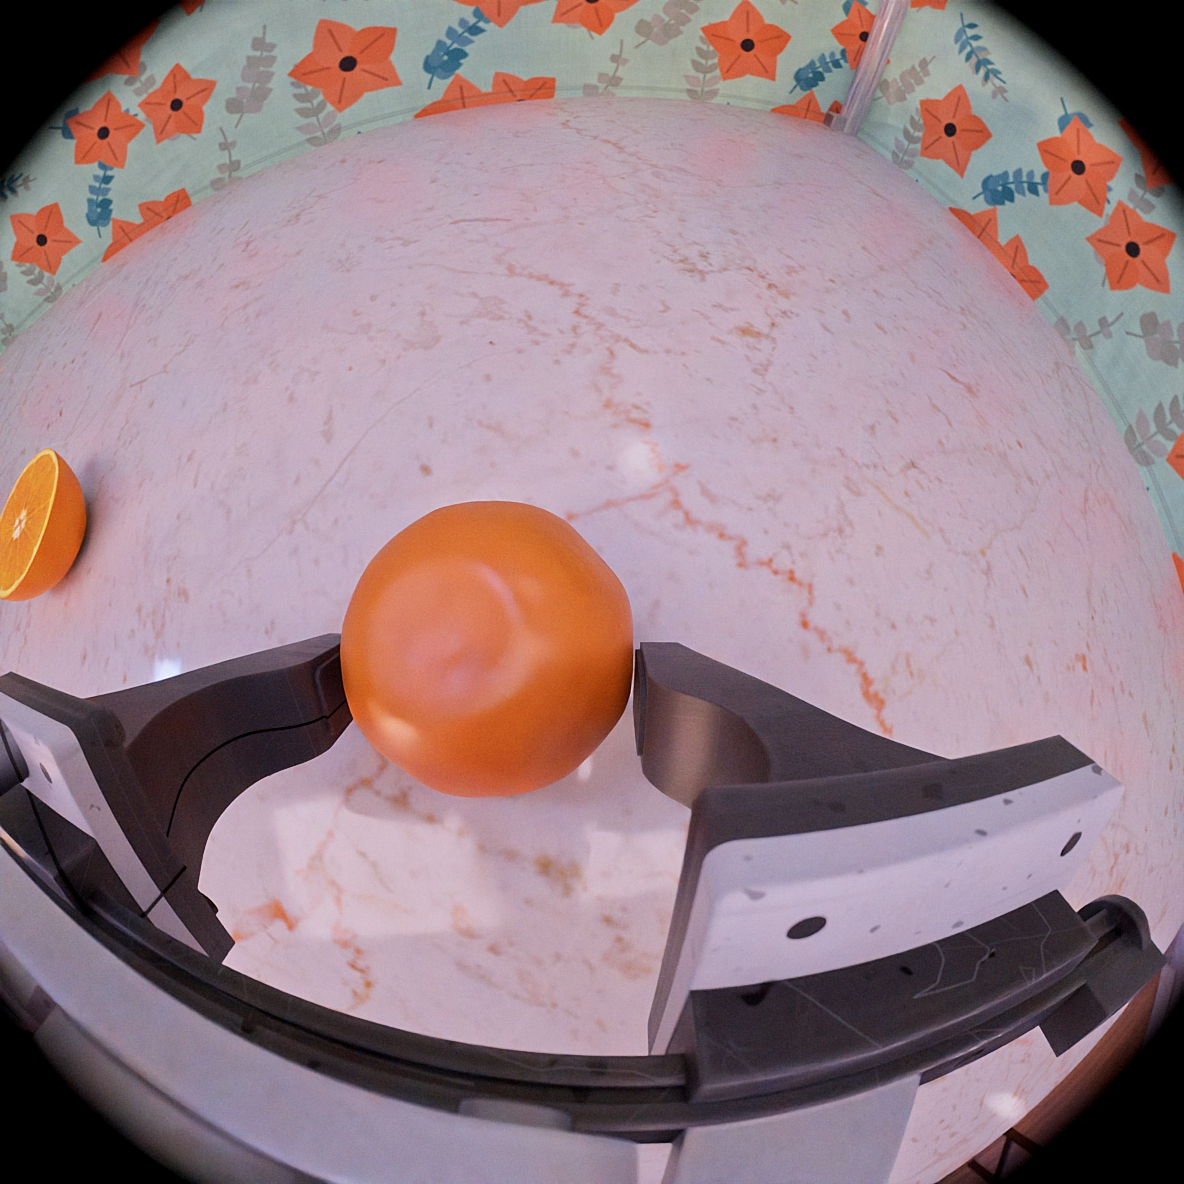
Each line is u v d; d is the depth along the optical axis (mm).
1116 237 108
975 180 197
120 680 114
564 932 103
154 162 161
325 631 124
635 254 175
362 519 134
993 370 172
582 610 77
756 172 215
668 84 252
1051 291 189
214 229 199
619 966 100
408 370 151
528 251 173
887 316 174
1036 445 159
